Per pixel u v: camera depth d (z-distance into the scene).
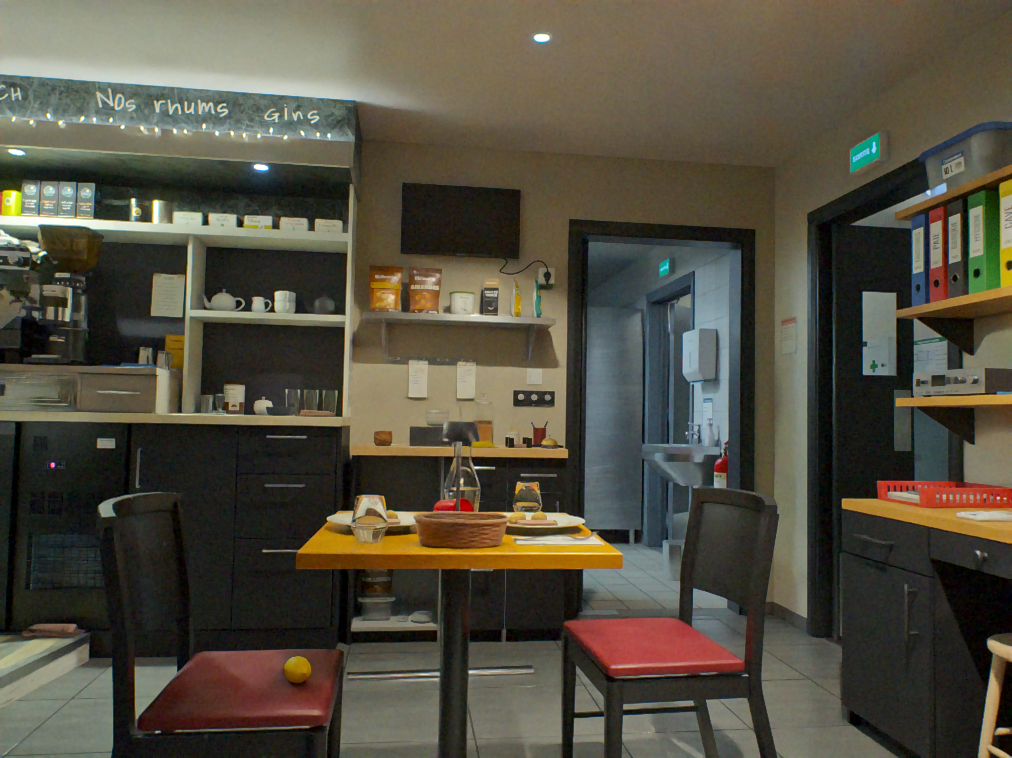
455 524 1.659
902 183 3.130
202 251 3.733
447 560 1.614
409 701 2.754
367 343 3.893
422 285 3.823
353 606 3.562
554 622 3.528
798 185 3.974
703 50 2.922
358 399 3.874
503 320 3.769
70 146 3.202
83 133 3.211
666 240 4.164
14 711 2.591
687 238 4.147
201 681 1.601
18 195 3.478
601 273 7.396
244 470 3.267
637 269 6.740
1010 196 2.227
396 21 2.753
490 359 3.974
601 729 2.539
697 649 1.902
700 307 5.264
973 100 2.748
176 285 3.776
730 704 2.788
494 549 1.666
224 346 3.794
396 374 3.906
